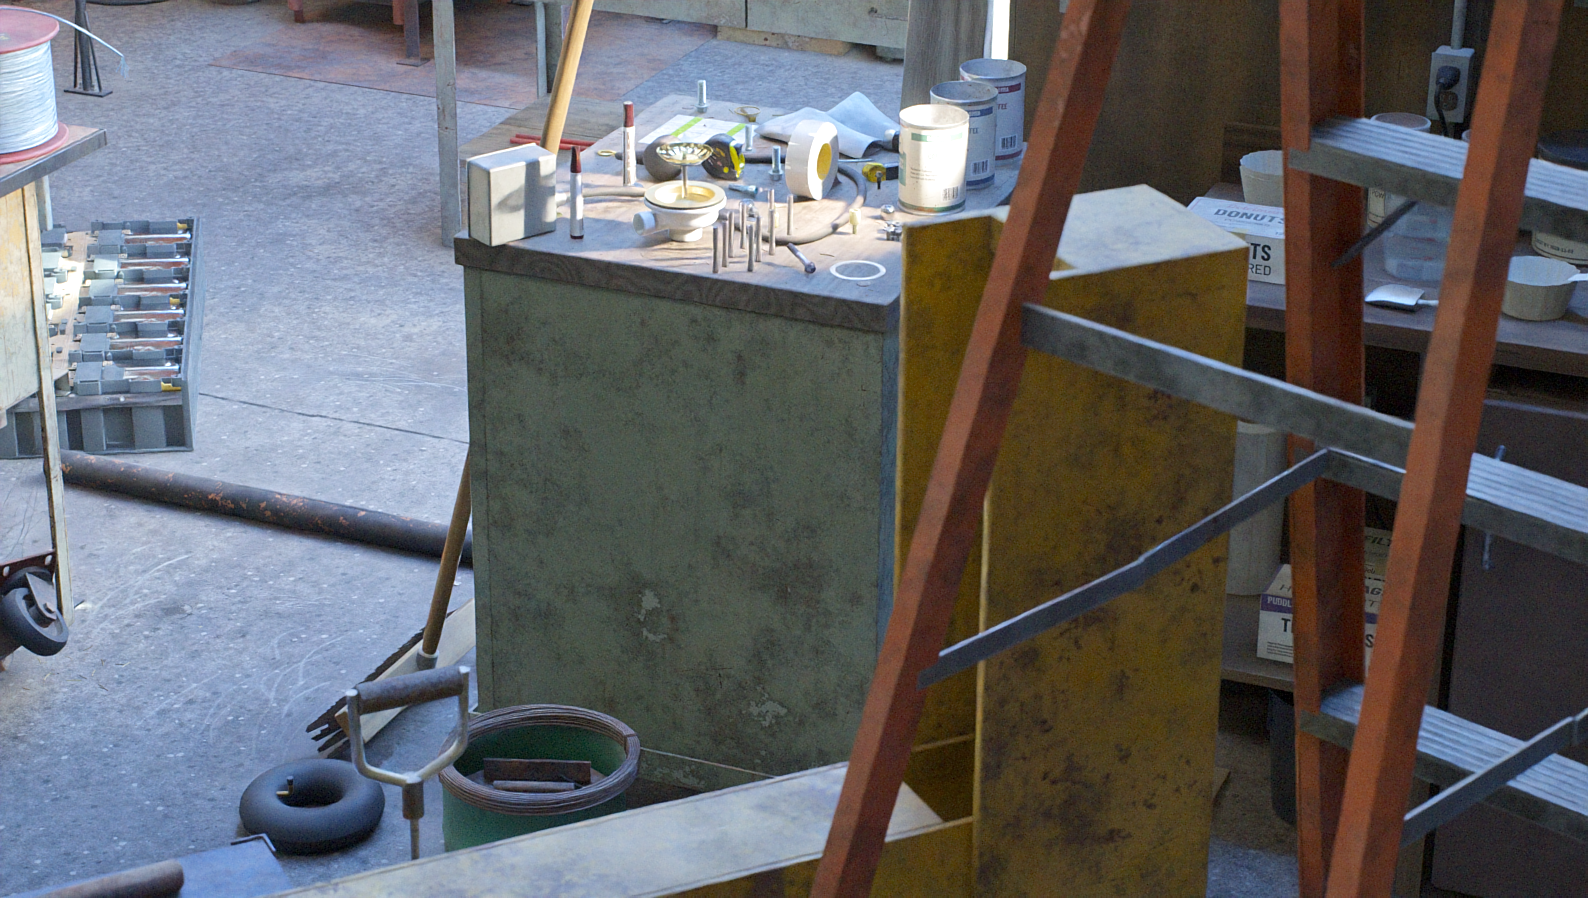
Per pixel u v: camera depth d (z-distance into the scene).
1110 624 2.761
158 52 8.880
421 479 6.278
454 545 5.240
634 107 7.755
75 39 8.484
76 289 6.825
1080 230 2.706
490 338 4.700
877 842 2.431
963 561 2.385
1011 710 2.749
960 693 2.922
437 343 6.933
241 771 5.218
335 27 9.115
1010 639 2.470
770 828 2.780
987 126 4.826
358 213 7.693
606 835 2.767
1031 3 5.165
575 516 4.757
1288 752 5.031
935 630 2.389
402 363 6.826
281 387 6.699
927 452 2.807
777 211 4.760
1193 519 2.758
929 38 5.420
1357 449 2.155
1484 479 2.696
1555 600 4.602
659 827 2.780
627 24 9.177
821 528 4.598
